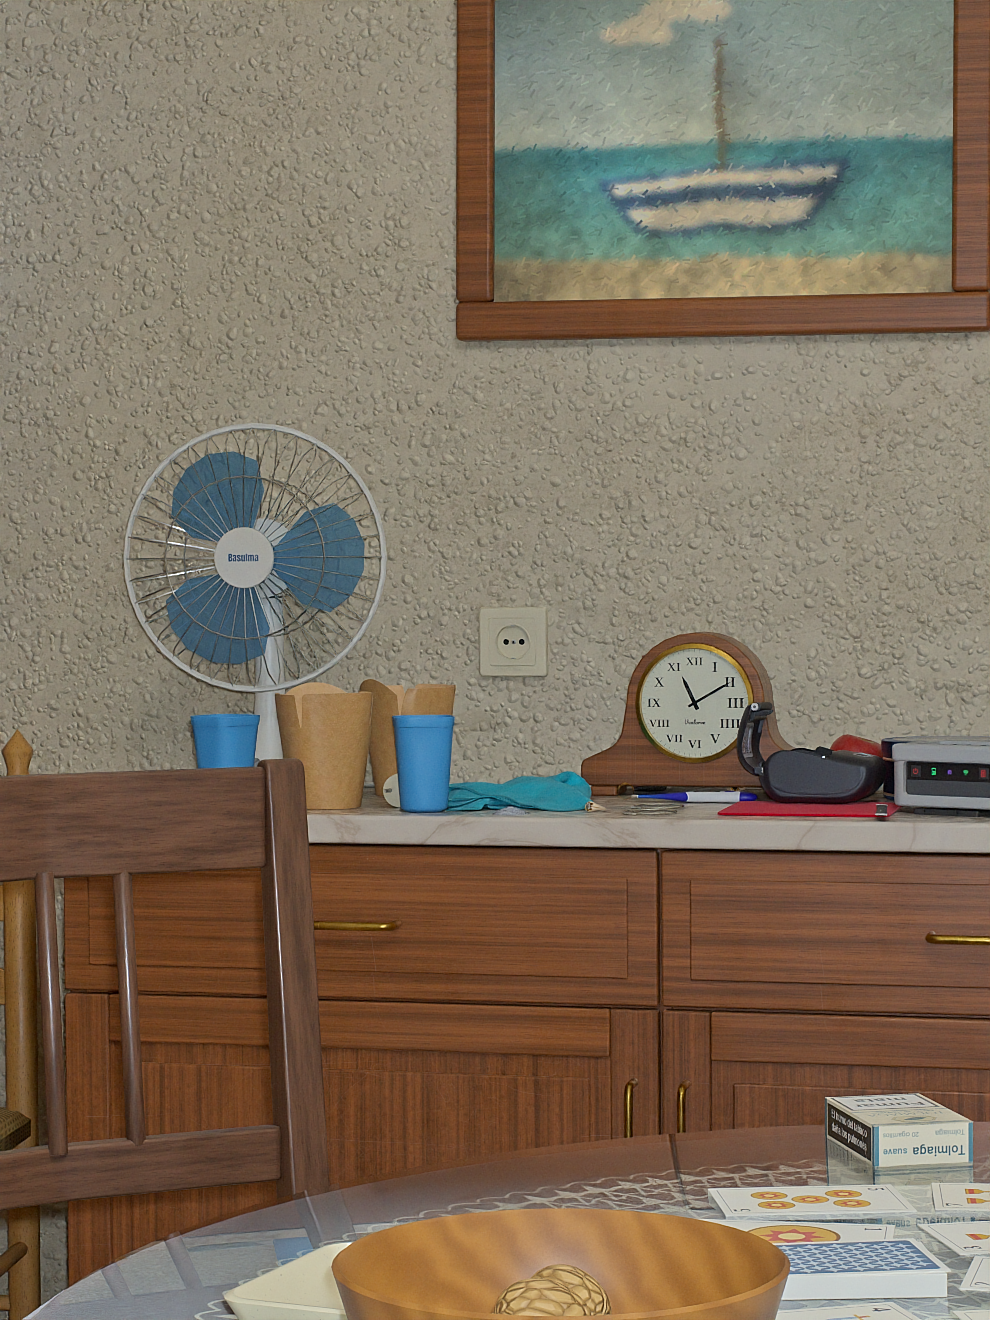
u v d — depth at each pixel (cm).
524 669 331.7
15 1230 337.1
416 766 294.9
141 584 344.0
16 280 346.7
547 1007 290.3
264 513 339.9
